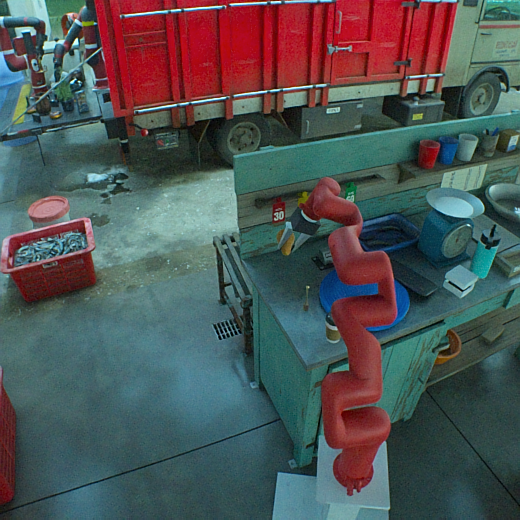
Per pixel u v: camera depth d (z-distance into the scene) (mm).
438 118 4641
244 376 2274
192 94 3487
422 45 4166
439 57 4328
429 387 2184
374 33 3847
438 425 2002
